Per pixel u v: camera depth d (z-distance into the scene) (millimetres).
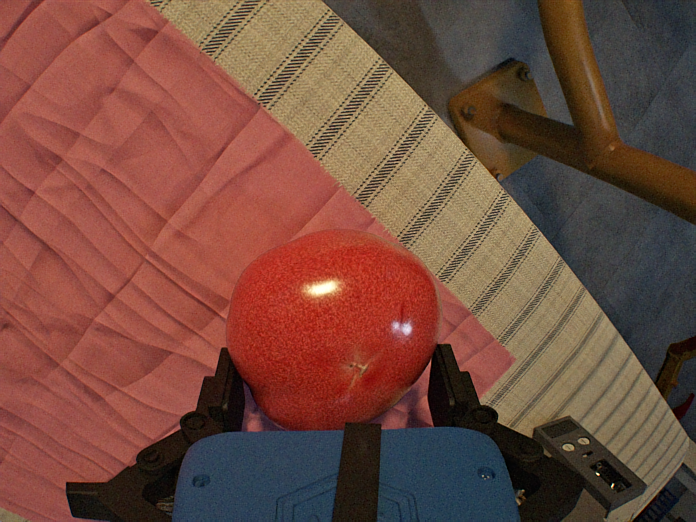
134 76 192
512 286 287
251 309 198
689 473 2466
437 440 163
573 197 1401
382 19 1077
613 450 393
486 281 280
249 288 201
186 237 222
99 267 214
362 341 197
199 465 152
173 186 213
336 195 236
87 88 187
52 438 234
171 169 210
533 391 324
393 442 162
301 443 161
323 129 225
